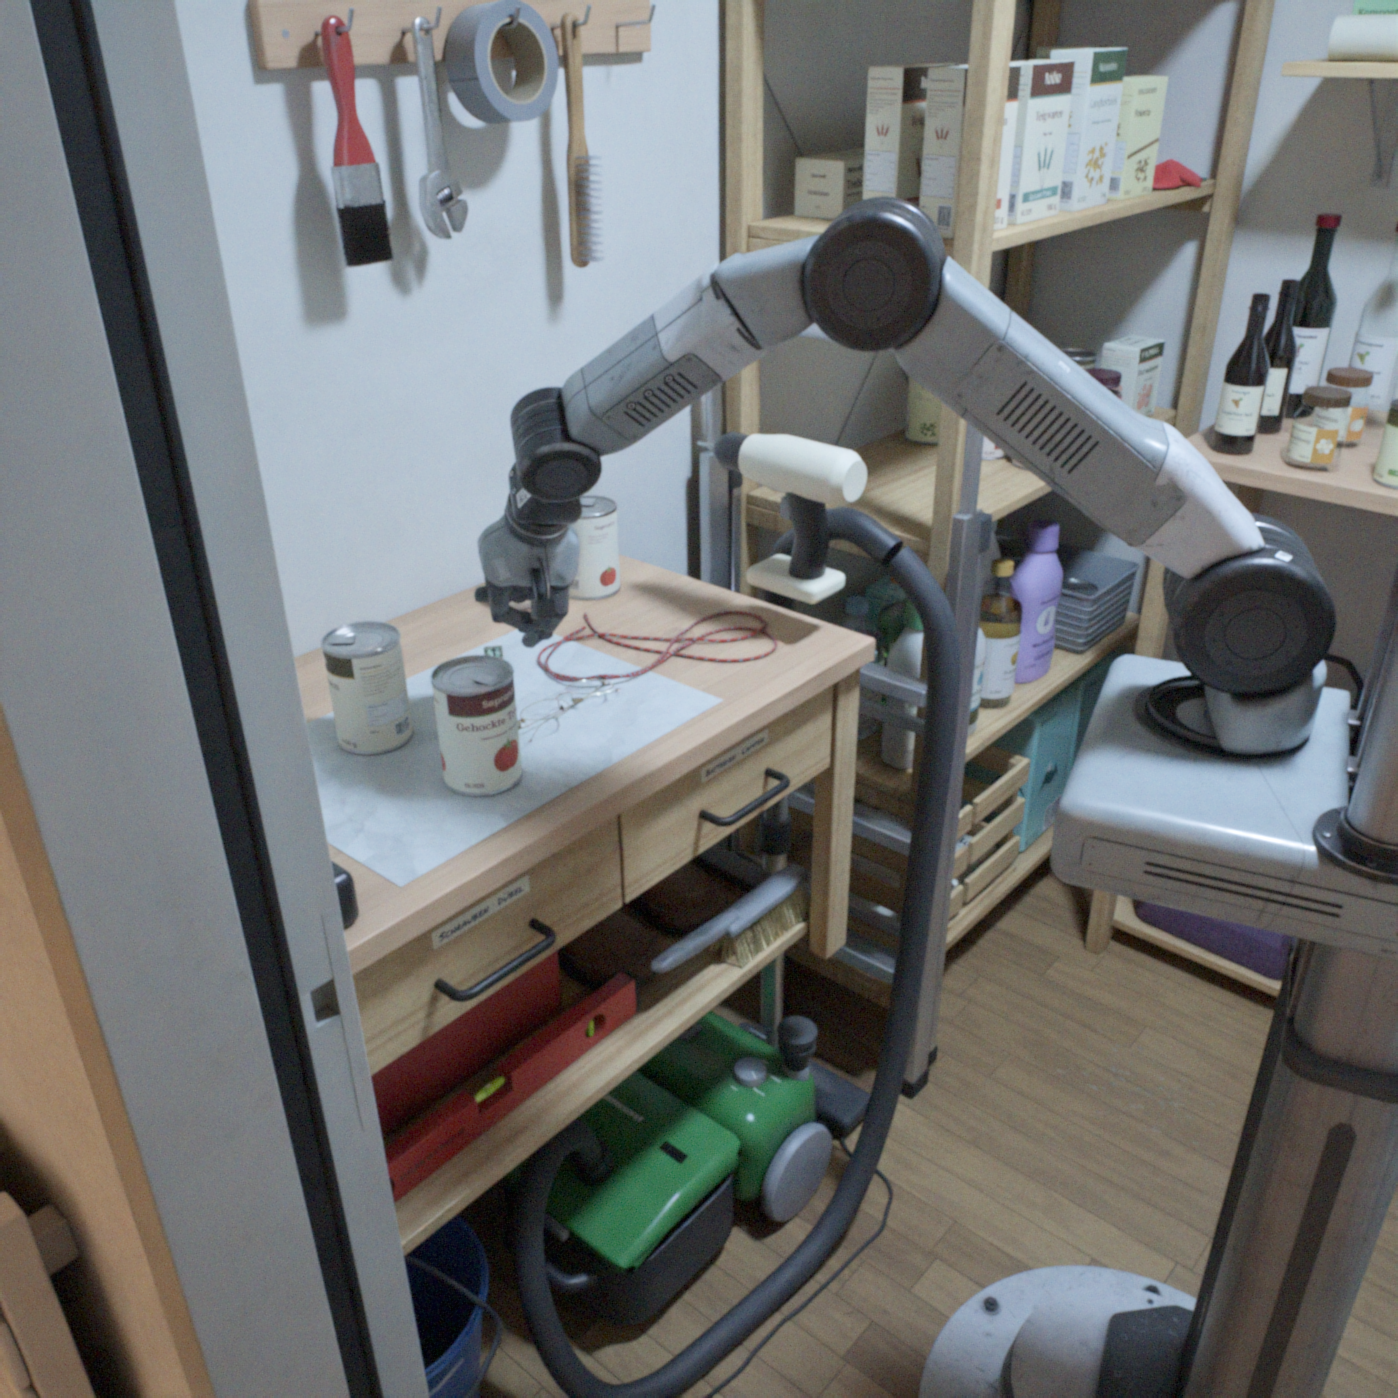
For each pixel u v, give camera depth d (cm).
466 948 112.1
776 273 94.7
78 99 48.6
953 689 148.8
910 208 95.0
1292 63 177.6
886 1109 175.2
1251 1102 128.1
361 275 135.8
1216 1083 206.6
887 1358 165.3
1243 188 208.8
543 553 116.4
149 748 59.2
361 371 139.5
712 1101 178.2
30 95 47.2
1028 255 233.1
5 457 50.4
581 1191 166.8
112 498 54.2
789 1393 161.3
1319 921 91.4
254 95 121.2
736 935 155.2
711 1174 167.8
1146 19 209.0
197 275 55.4
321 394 136.6
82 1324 105.3
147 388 54.1
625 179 159.7
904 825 186.4
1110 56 172.7
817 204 174.6
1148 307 226.1
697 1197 165.9
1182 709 108.3
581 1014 142.7
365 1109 79.8
